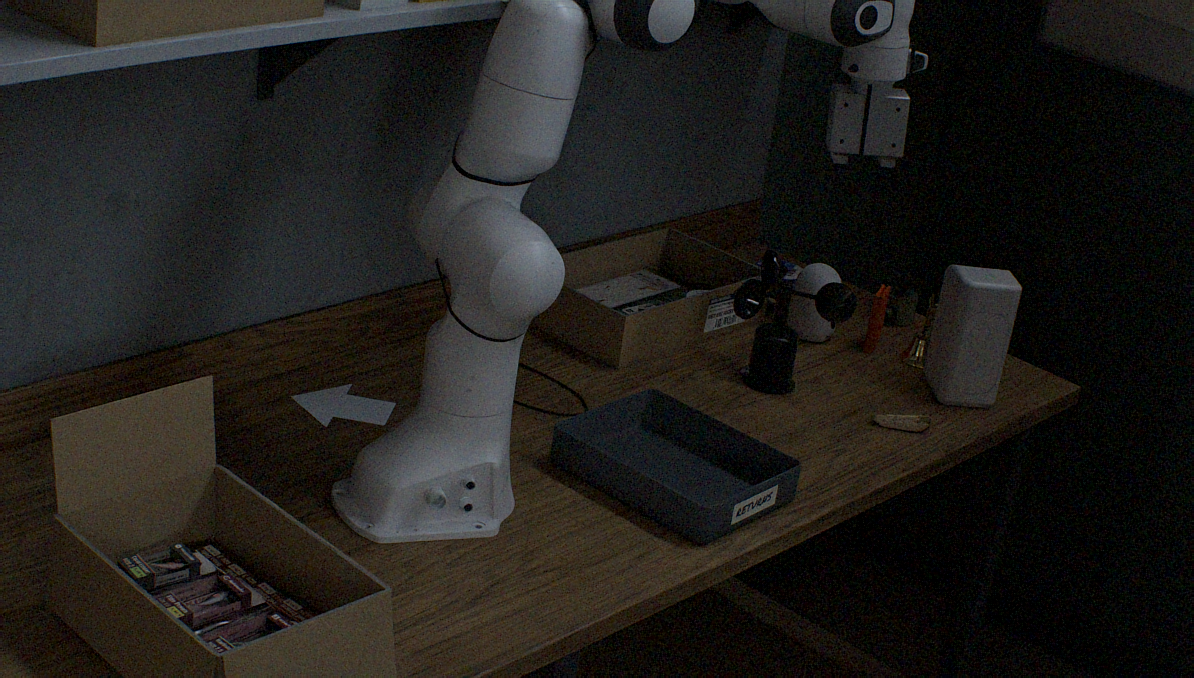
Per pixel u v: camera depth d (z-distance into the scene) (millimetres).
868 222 3375
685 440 2315
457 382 1980
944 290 2549
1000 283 2468
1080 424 3367
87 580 1679
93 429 1724
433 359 1990
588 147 2658
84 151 1989
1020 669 3450
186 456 1822
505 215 1908
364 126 2305
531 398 2385
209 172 2141
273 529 1802
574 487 2169
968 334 2489
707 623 3076
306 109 2220
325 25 1884
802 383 2546
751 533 2118
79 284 2056
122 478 1766
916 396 2556
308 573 1773
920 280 3570
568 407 2374
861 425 2440
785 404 2472
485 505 2041
